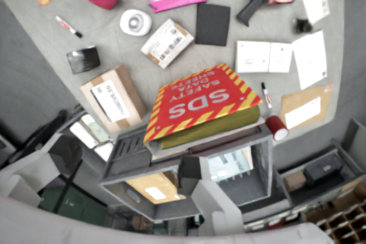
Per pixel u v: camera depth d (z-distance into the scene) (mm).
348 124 1714
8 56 972
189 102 369
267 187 536
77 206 2231
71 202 2155
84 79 518
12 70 1070
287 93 583
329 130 1773
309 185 1969
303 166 1982
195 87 426
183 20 418
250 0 371
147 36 445
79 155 79
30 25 352
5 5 696
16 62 1029
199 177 71
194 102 359
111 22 403
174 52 435
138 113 533
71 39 416
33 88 1239
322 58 472
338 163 1678
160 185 602
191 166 76
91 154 1051
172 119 338
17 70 1082
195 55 492
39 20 349
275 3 366
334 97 588
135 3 374
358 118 1643
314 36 421
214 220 54
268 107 627
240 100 292
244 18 377
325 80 534
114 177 472
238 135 417
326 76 522
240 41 440
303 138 1843
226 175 638
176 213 690
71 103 1405
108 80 444
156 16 406
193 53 488
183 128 297
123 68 495
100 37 429
